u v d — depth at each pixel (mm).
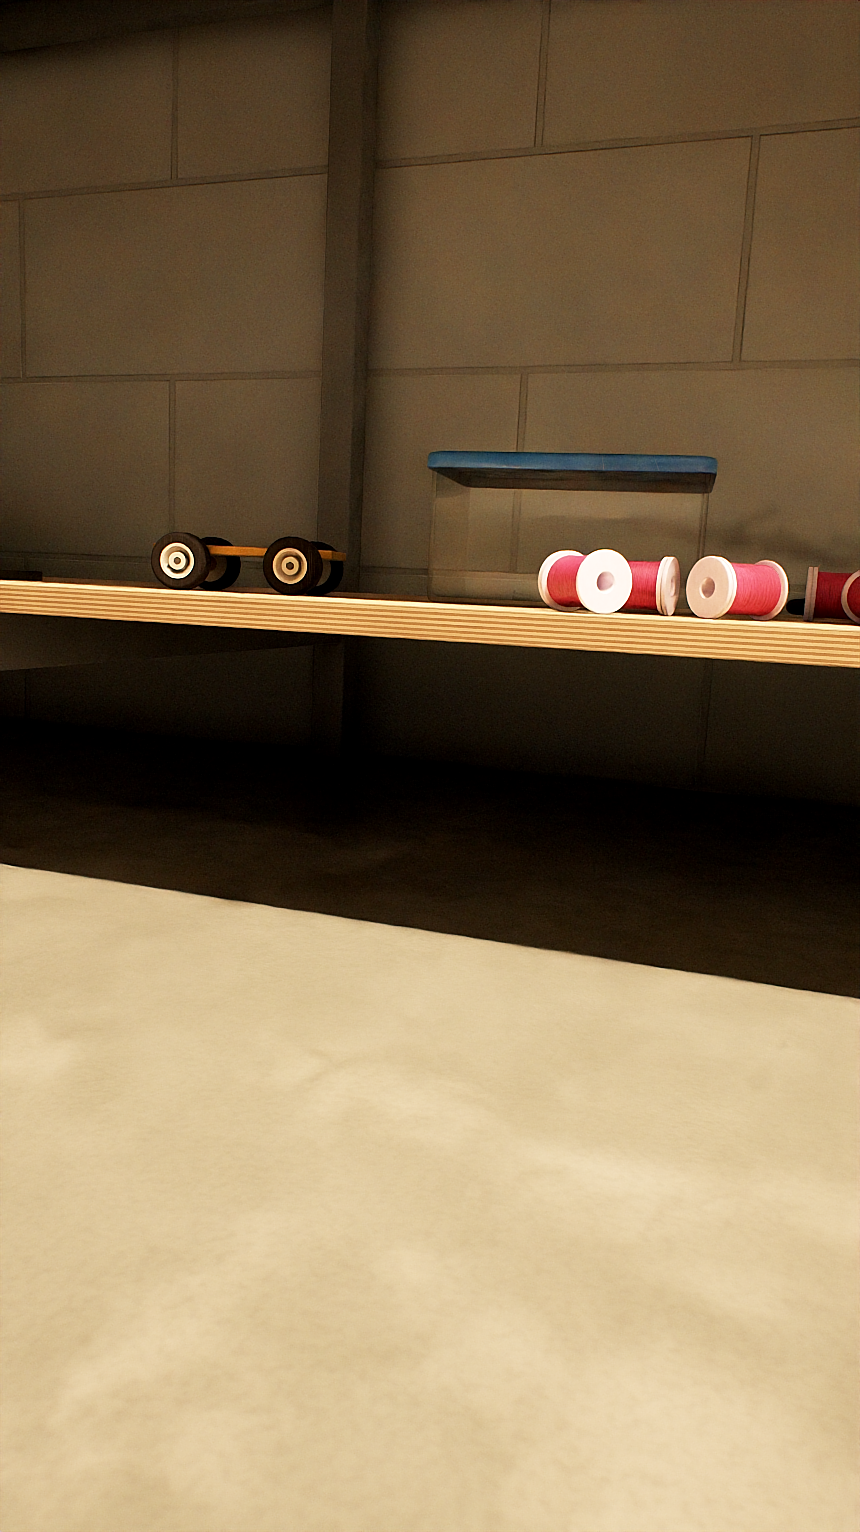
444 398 1210
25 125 1340
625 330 1135
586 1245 345
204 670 1361
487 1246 342
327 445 1190
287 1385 279
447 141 1170
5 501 1427
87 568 1399
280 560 728
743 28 1059
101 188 1317
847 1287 330
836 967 622
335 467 1191
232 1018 509
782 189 1067
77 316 1353
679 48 1081
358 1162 388
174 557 735
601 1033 512
